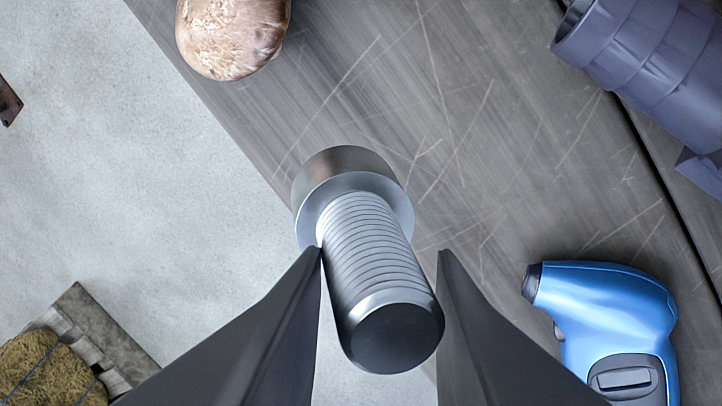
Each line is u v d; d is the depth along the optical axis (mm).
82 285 1802
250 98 235
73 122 1440
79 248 1705
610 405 73
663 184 212
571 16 171
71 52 1323
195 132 1338
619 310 205
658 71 143
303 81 224
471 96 207
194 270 1590
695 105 144
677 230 209
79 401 1701
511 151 213
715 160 149
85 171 1520
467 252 243
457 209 233
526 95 201
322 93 224
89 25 1266
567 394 76
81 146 1476
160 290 1684
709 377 239
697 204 201
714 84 139
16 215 1728
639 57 142
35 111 1463
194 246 1539
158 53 1253
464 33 196
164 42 232
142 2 225
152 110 1342
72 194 1586
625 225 215
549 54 191
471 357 86
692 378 242
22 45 1357
